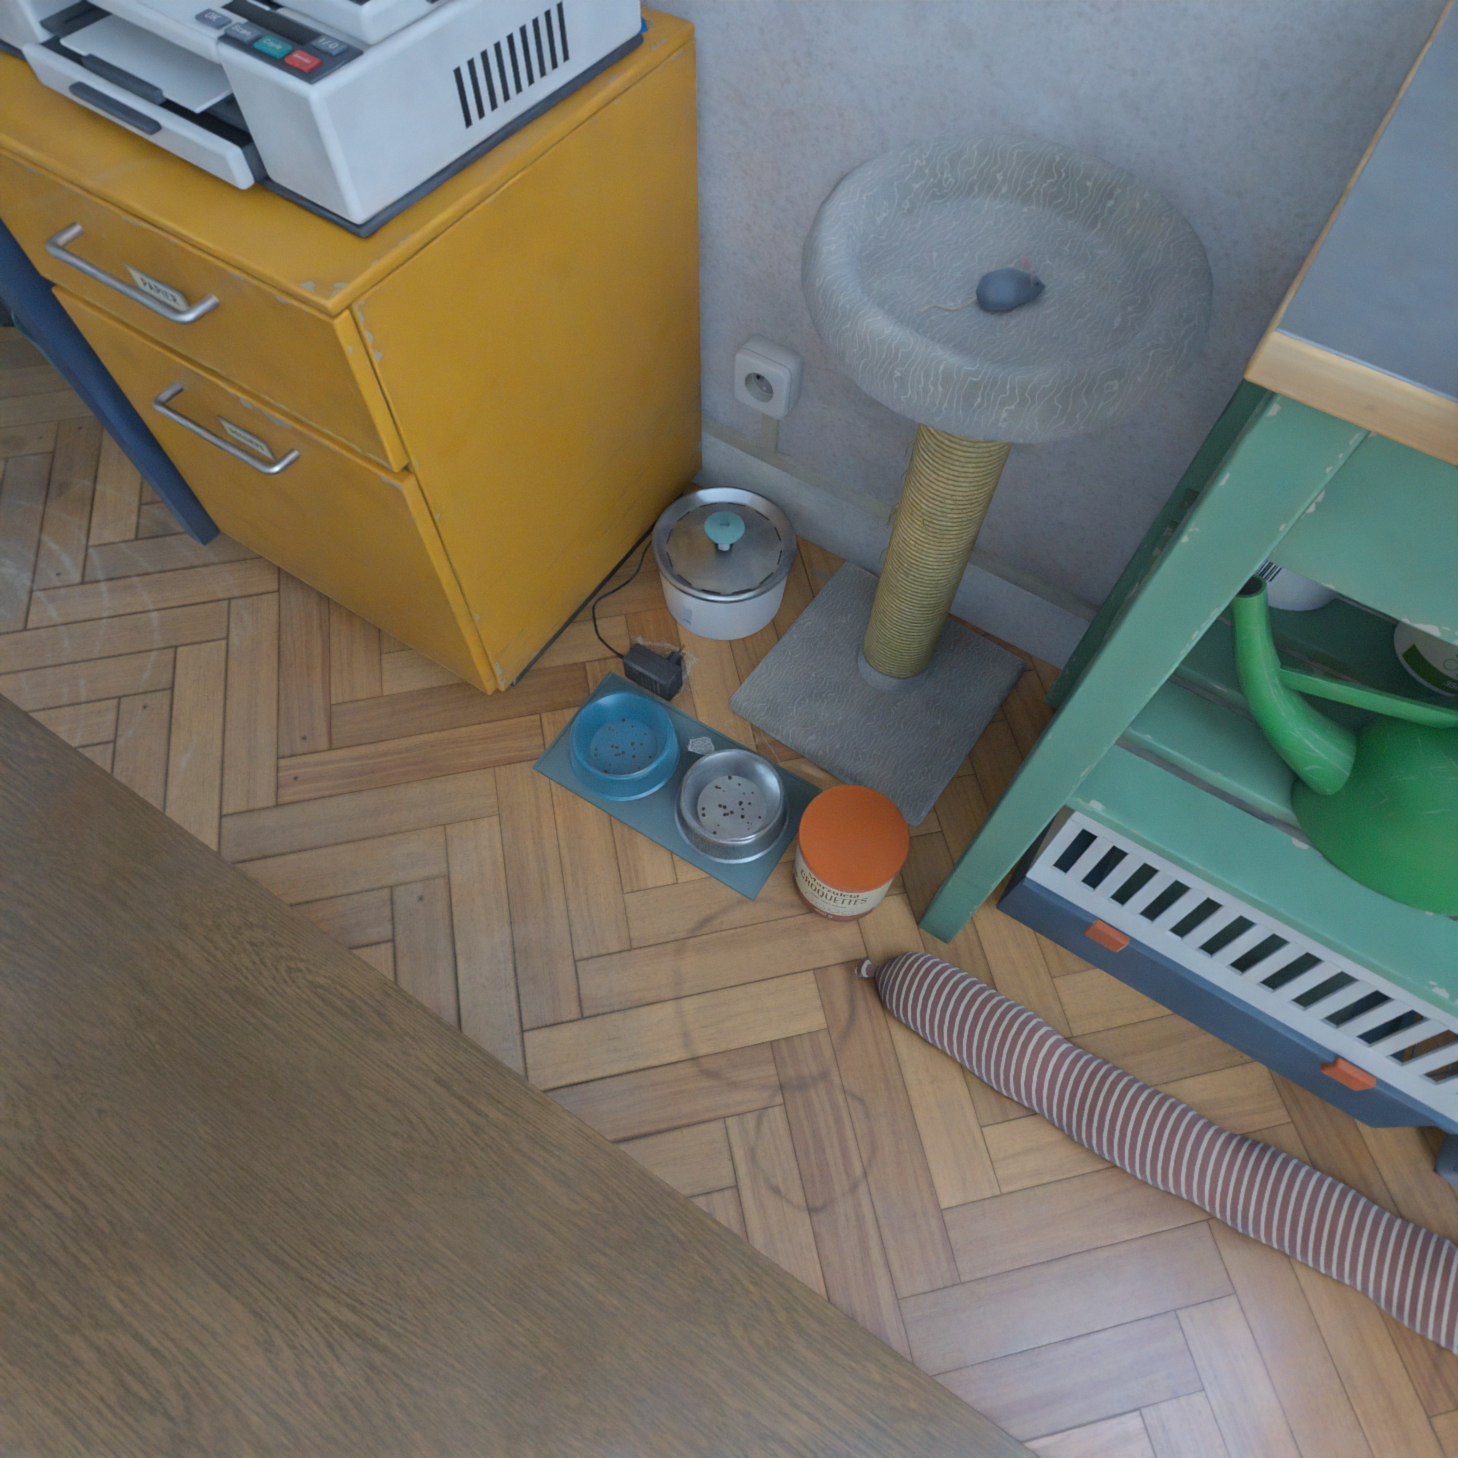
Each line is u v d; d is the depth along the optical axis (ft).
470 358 2.600
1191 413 2.869
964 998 3.157
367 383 2.333
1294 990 2.788
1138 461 3.100
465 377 2.621
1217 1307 2.929
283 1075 1.826
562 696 3.912
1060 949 3.453
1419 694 2.460
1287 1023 2.898
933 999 3.162
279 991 1.901
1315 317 1.170
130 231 2.374
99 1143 1.762
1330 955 2.620
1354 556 1.415
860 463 3.829
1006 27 2.363
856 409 3.618
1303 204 2.297
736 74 2.857
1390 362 1.134
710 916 3.483
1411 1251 2.836
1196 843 2.248
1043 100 2.442
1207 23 2.135
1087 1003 3.362
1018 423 2.021
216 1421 1.568
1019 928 3.487
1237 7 2.085
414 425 2.541
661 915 3.481
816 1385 1.609
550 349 2.889
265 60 1.943
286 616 4.070
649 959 3.403
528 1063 3.225
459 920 3.455
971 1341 2.872
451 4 2.082
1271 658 1.959
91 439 4.527
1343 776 2.092
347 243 2.212
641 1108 3.165
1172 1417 2.793
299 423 2.729
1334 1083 3.054
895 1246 2.988
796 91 2.793
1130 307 2.236
